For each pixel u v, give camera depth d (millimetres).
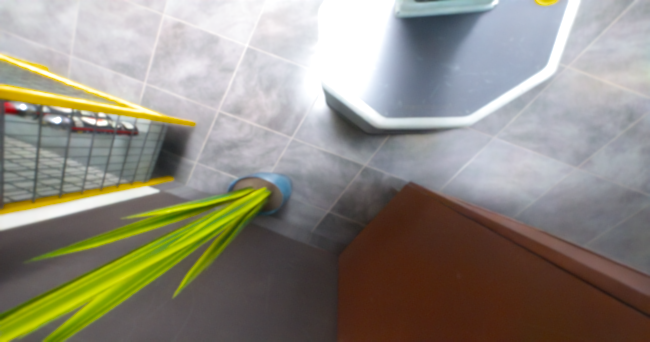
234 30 575
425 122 367
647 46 481
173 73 637
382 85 353
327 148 658
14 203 400
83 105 385
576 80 519
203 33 588
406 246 377
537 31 304
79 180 560
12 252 328
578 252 310
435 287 264
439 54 328
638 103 520
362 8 320
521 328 166
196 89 645
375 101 363
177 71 633
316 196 722
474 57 324
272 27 562
